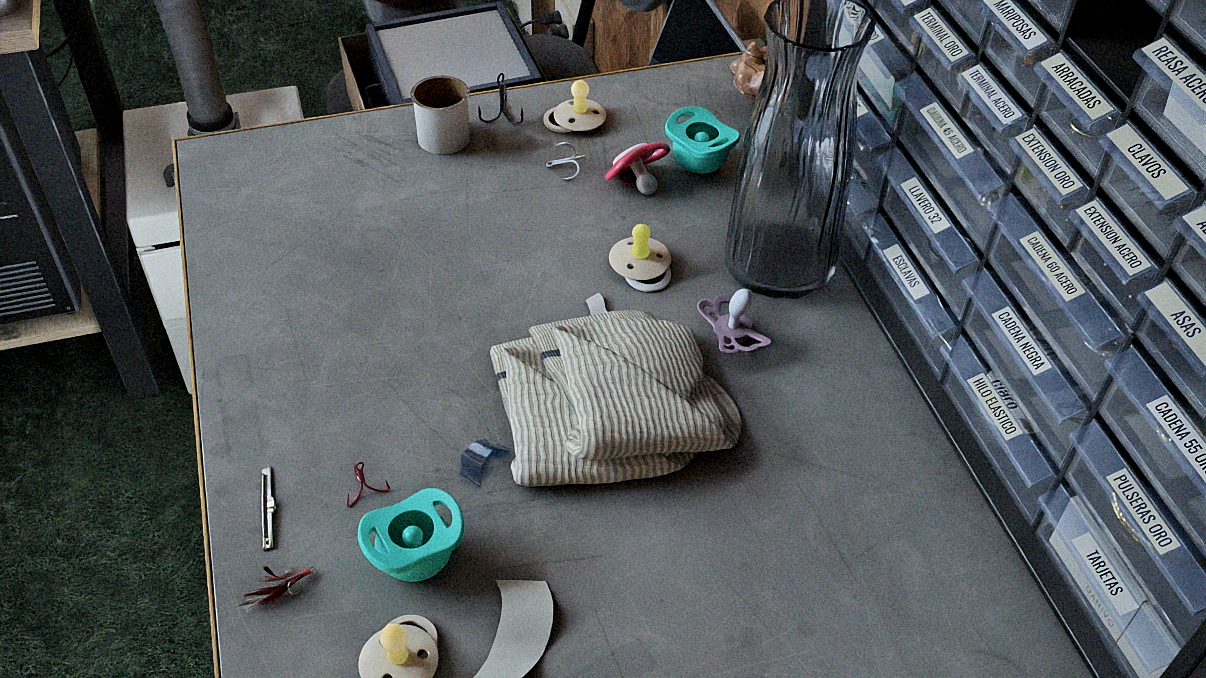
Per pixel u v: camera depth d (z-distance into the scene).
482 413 0.777
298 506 0.725
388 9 2.404
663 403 0.738
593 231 0.897
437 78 0.950
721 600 0.687
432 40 1.696
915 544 0.716
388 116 0.987
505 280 0.860
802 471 0.751
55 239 1.785
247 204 0.910
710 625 0.676
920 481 0.747
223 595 0.683
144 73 2.612
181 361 1.922
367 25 1.704
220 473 0.740
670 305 0.846
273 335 0.819
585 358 0.753
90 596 1.742
